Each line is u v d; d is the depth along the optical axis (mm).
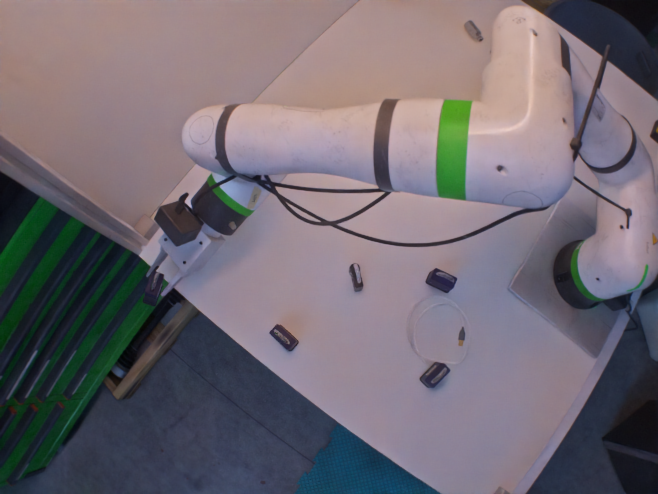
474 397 863
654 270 657
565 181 461
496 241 942
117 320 1330
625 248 676
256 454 1634
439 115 489
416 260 933
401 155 506
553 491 1567
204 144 608
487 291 916
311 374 879
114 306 1301
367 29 1082
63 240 903
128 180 808
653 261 657
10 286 791
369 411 860
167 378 1706
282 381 1705
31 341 963
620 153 655
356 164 543
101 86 590
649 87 1355
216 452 1634
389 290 919
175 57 695
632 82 1056
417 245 654
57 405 1258
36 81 472
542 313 888
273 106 593
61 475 1587
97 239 1027
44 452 1347
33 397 1107
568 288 865
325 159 561
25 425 1090
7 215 759
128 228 839
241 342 895
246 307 912
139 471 1606
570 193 969
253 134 578
